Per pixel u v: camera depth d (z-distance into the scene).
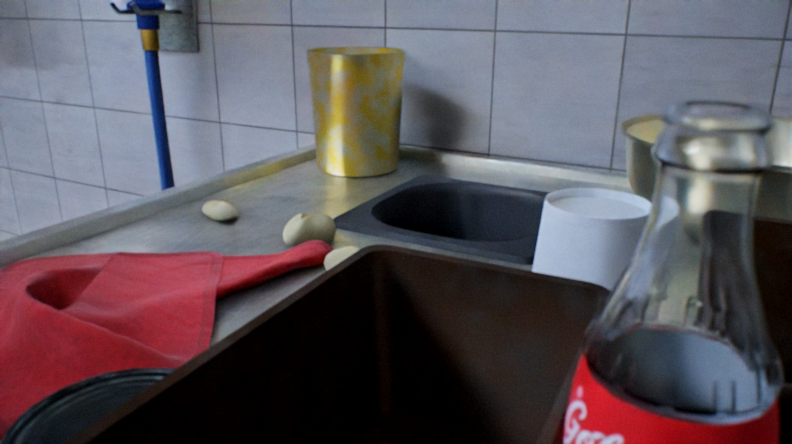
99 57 1.115
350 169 0.750
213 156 1.052
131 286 0.455
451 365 0.302
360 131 0.733
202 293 0.431
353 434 0.298
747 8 0.642
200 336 0.391
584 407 0.161
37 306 0.357
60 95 1.195
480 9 0.772
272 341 0.241
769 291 0.357
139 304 0.416
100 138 1.175
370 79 0.713
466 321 0.295
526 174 0.773
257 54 0.950
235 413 0.224
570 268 0.349
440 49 0.810
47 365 0.349
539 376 0.284
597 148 0.752
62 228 0.545
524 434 0.292
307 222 0.538
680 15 0.672
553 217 0.354
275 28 0.921
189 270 0.482
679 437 0.143
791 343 0.357
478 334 0.293
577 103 0.749
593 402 0.158
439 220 0.716
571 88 0.747
